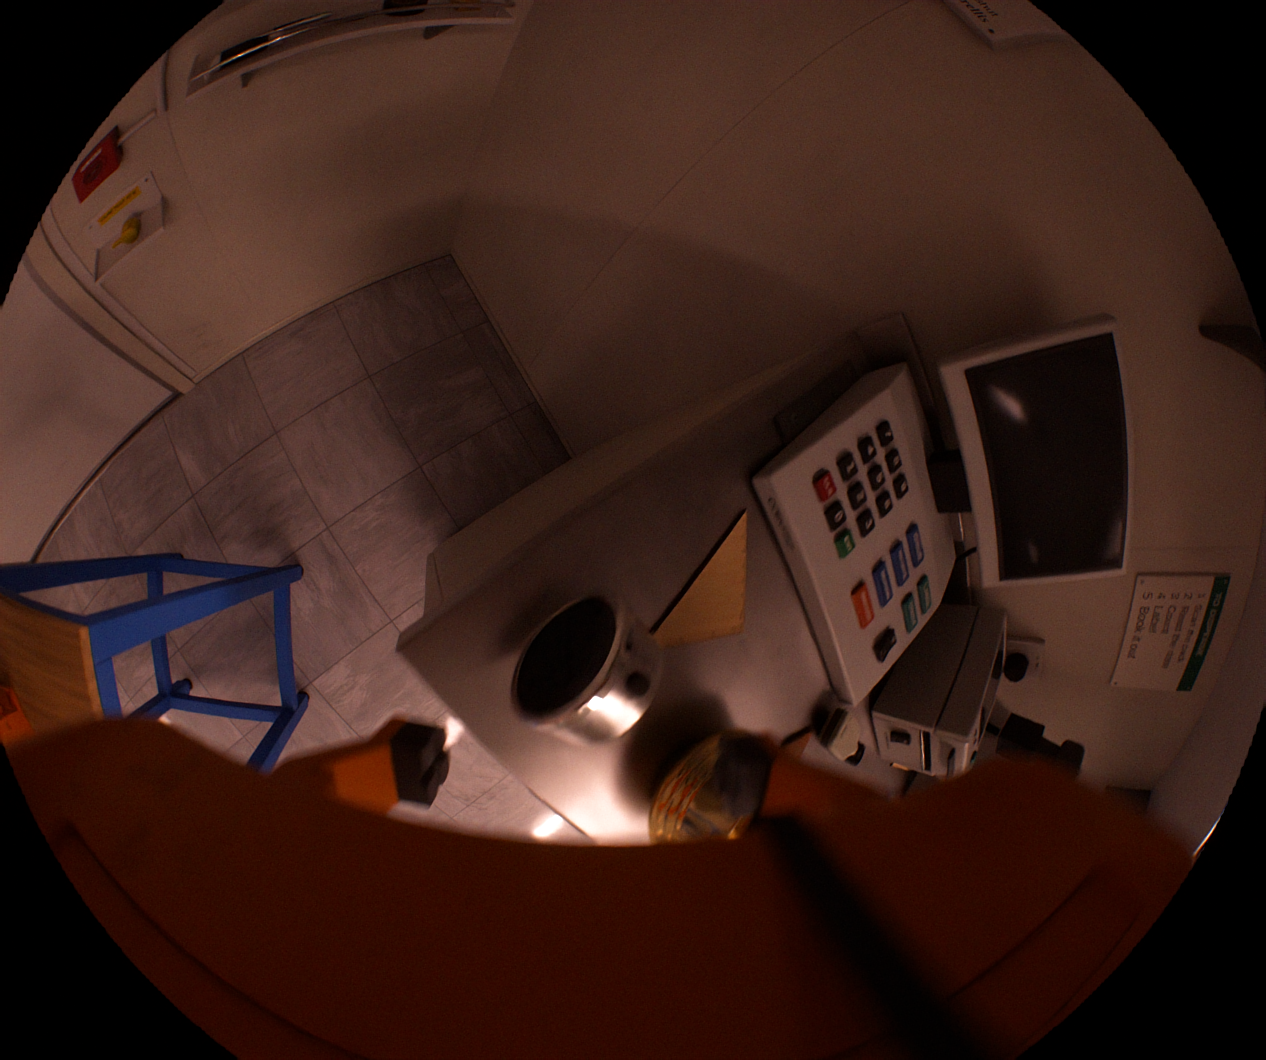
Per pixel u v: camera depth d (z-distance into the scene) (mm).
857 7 104
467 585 188
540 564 186
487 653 171
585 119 409
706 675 236
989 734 480
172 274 315
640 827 210
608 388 829
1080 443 180
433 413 970
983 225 199
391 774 70
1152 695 180
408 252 843
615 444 613
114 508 469
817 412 299
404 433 931
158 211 175
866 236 298
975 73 91
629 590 210
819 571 261
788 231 357
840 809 55
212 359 606
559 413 1073
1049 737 363
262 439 731
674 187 415
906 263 285
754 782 78
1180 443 115
